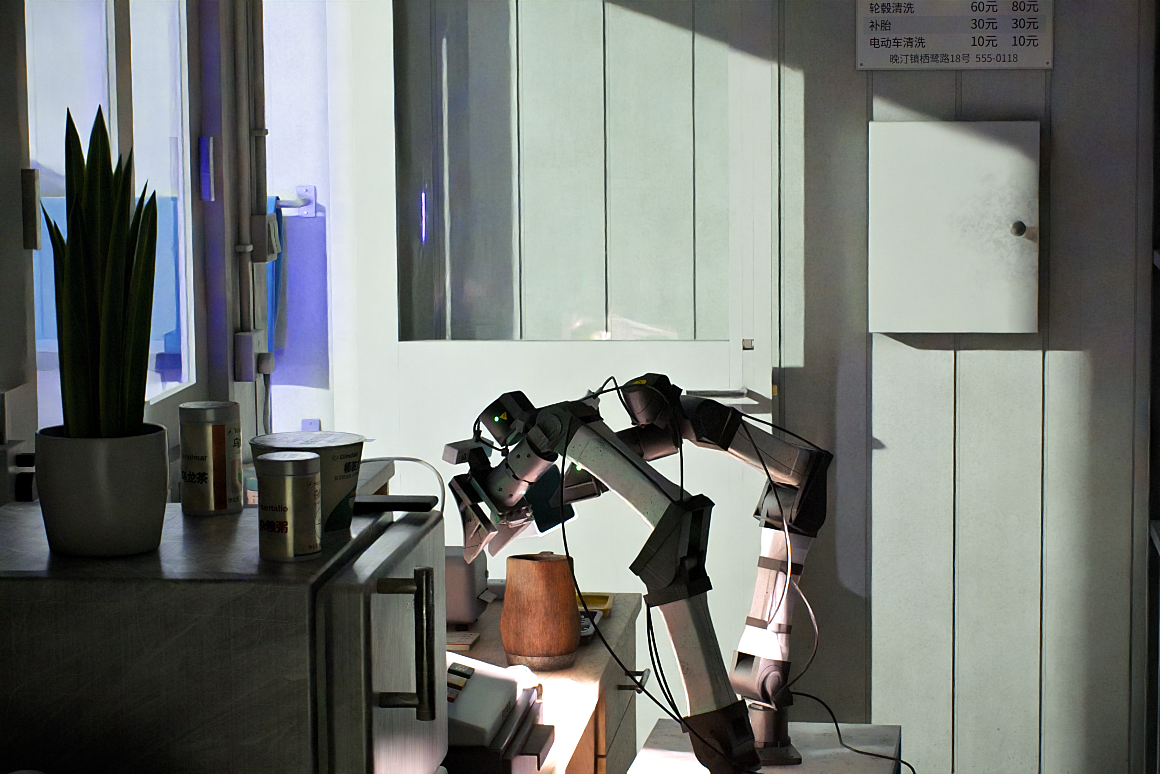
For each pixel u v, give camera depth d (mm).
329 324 6440
